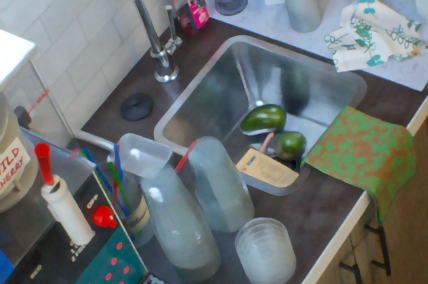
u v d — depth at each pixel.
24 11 1.891
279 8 2.220
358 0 2.180
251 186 1.953
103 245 1.702
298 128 2.252
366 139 1.950
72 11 1.999
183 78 2.163
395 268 2.230
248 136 2.271
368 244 2.050
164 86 2.162
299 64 2.123
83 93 2.112
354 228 1.962
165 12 2.243
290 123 2.266
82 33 2.046
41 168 1.402
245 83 2.277
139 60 2.226
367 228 1.993
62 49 2.014
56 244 1.598
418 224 2.254
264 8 2.230
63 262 1.628
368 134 1.955
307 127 2.248
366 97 2.017
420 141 2.092
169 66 2.146
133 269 1.799
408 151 1.944
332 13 2.174
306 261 1.824
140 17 2.040
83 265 1.675
